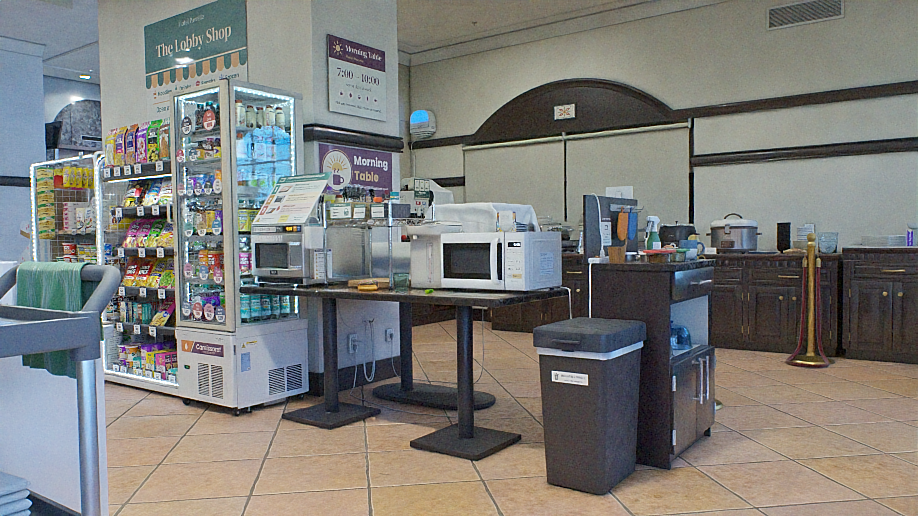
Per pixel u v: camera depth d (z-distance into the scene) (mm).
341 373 4422
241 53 4604
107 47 5626
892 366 4955
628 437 2741
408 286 3509
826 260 5299
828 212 5856
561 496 2576
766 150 6107
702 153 6452
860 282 5161
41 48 7759
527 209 3972
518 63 7577
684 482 2702
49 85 9190
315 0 4233
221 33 4722
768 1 6065
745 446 3146
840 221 5806
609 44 6948
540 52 7411
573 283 6580
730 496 2551
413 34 7559
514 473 2834
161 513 2470
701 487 2646
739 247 5782
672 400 2830
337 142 4366
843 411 3734
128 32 5430
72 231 5200
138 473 2901
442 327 7486
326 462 3008
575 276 6564
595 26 7014
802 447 3119
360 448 3202
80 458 1064
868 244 5277
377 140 4661
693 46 6461
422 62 8348
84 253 5185
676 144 6574
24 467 1466
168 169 4248
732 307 5733
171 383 4278
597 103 7018
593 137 7072
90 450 1064
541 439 3301
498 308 7095
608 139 6977
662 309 2836
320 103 4275
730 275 5729
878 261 5084
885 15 5559
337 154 4391
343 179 4438
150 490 2701
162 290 4436
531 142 7462
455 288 3273
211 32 4788
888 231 5606
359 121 4555
